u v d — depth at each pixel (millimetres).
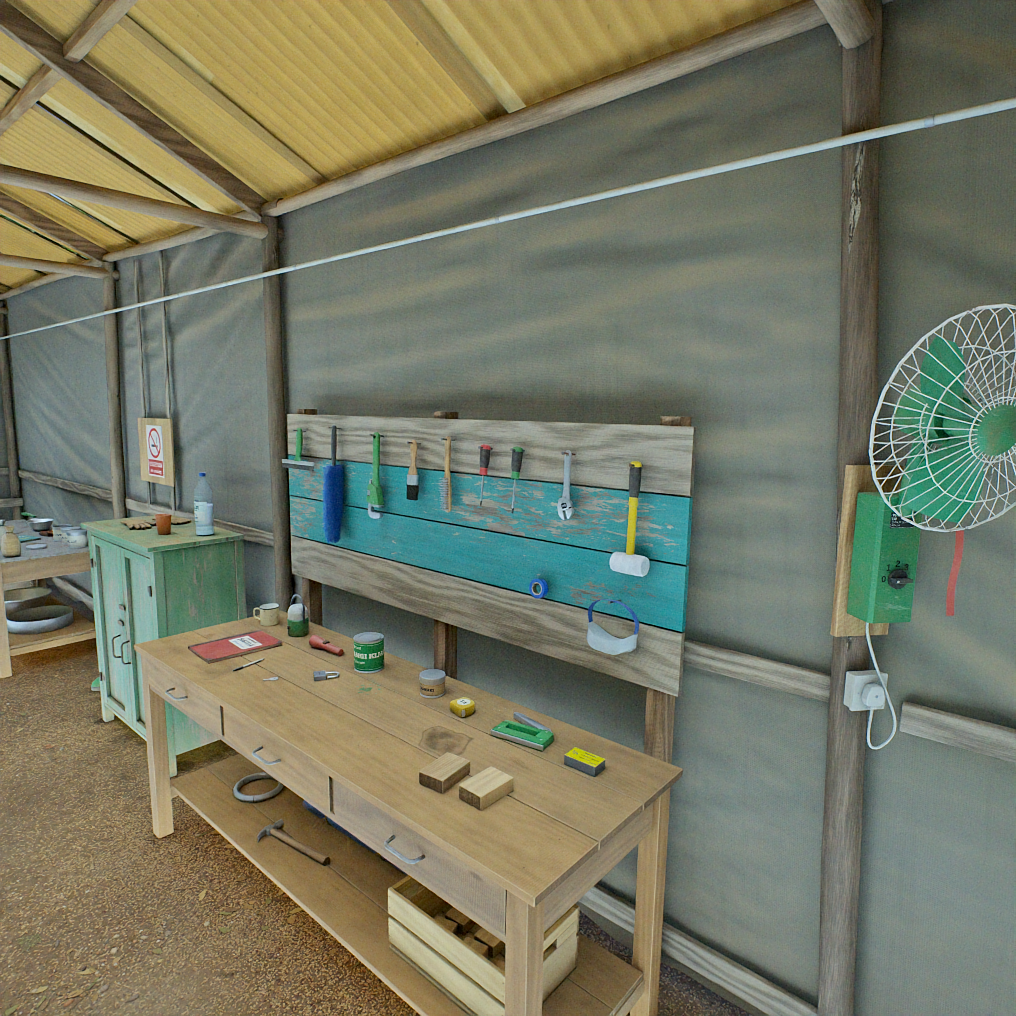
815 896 1773
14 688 4158
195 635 2784
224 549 3295
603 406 2069
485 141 2183
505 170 2218
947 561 1497
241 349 3495
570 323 2115
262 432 3439
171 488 4167
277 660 2528
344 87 2291
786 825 1808
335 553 2877
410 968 1872
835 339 1600
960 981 1559
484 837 1502
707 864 1981
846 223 1484
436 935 1782
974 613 1474
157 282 4111
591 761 1780
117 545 3329
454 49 2001
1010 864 1473
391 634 2892
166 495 4336
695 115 1773
